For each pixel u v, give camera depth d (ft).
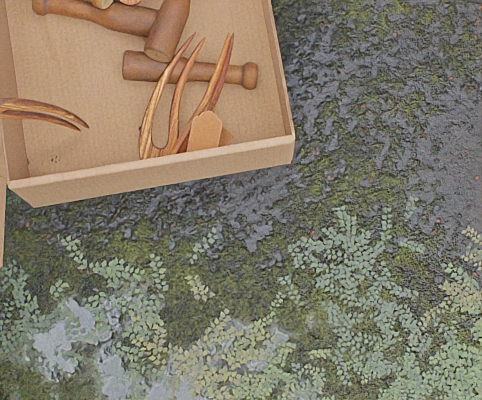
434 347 3.494
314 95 3.642
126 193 3.603
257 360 3.502
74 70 3.672
